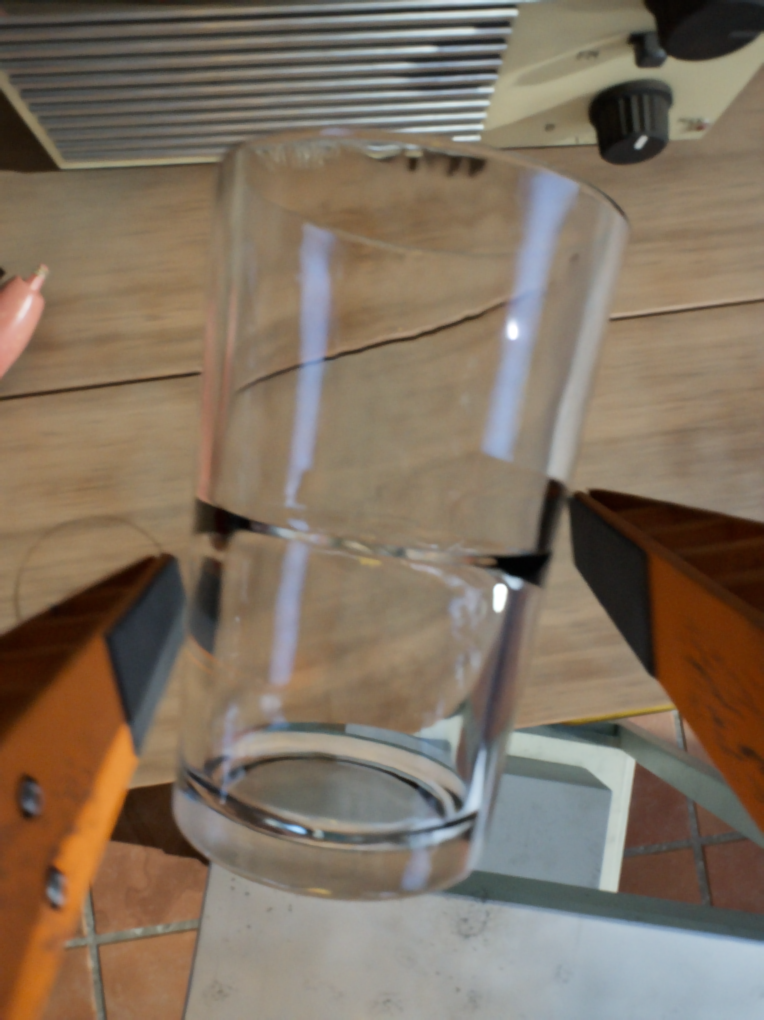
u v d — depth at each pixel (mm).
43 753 84
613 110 301
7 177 340
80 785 92
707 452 345
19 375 335
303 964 359
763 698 78
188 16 240
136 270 340
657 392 346
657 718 1217
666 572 100
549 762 983
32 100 277
